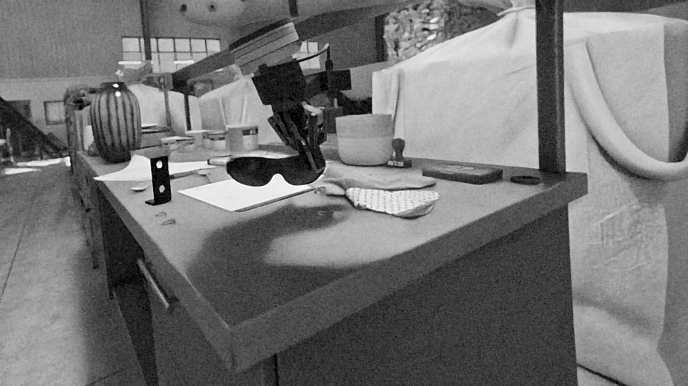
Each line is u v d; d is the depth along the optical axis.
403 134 1.458
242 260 0.372
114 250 1.653
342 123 0.845
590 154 0.962
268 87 0.473
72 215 3.706
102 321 1.687
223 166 1.018
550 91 0.607
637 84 0.896
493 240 0.448
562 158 0.612
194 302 0.322
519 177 0.587
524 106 1.077
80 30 16.358
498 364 0.496
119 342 1.516
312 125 0.458
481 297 0.473
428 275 0.412
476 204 0.482
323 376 0.330
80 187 4.081
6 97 11.443
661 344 0.943
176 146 1.314
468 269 0.456
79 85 12.543
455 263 0.440
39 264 2.455
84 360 1.420
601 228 0.956
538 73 0.619
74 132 4.021
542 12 0.606
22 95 11.667
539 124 0.625
